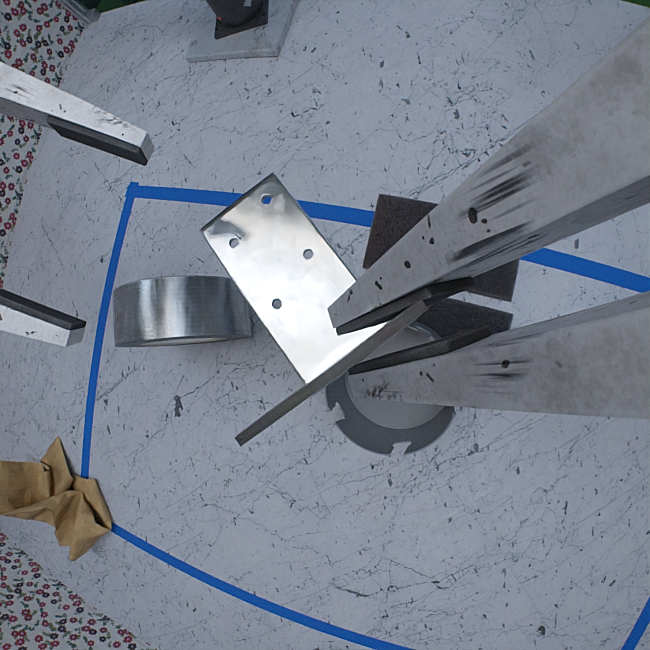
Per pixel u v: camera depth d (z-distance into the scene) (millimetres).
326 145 382
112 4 1427
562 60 317
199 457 416
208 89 423
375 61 369
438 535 349
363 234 371
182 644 429
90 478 465
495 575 333
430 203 348
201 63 428
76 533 417
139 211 444
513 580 328
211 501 413
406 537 357
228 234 140
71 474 472
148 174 442
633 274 304
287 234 138
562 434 321
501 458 336
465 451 344
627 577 296
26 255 510
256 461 398
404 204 355
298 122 391
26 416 506
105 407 455
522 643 321
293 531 387
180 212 427
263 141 401
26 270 508
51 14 437
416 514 355
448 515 347
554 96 321
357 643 367
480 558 337
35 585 463
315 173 385
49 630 396
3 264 520
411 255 57
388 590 360
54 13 441
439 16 350
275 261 138
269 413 60
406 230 354
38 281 498
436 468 351
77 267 473
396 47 363
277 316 137
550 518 321
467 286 63
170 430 427
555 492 321
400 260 59
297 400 59
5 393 523
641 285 302
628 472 302
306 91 389
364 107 372
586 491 313
